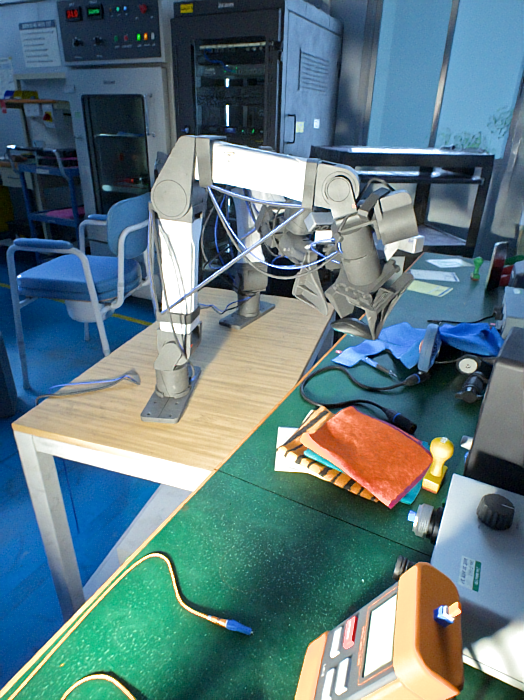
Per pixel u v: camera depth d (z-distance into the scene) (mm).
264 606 464
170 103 2443
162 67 2345
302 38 2150
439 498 608
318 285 841
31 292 1993
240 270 1184
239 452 682
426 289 1407
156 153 2543
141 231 2027
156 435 780
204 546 529
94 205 2913
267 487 618
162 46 2289
